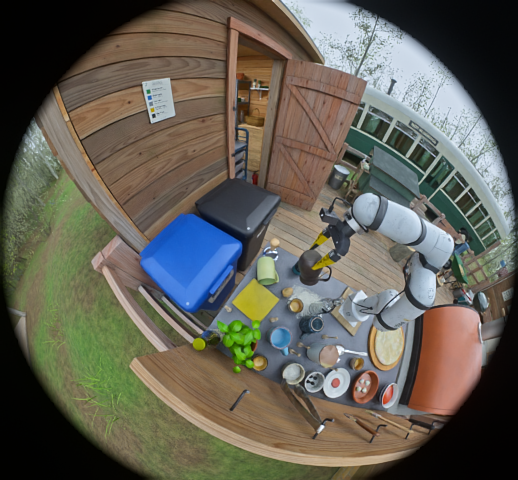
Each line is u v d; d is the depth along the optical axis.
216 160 0.990
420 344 0.433
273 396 0.268
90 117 0.176
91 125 0.199
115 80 0.153
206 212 0.892
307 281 0.481
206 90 0.514
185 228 0.779
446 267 1.861
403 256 1.745
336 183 2.678
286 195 2.179
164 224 0.869
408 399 0.251
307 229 2.045
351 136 3.353
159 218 0.801
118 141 0.342
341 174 2.457
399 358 0.414
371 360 0.440
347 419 0.193
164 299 1.154
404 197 1.733
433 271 0.185
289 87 0.923
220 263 0.697
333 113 1.005
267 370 0.438
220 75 0.489
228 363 0.379
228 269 0.712
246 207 0.913
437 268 0.176
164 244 0.708
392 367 0.393
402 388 0.336
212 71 0.435
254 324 0.339
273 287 0.635
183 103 0.479
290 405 0.240
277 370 0.439
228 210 0.885
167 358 0.191
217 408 0.132
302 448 0.078
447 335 0.292
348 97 0.791
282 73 0.823
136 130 0.383
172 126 0.527
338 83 0.724
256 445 0.078
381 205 0.217
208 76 0.446
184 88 0.414
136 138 0.407
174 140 0.593
